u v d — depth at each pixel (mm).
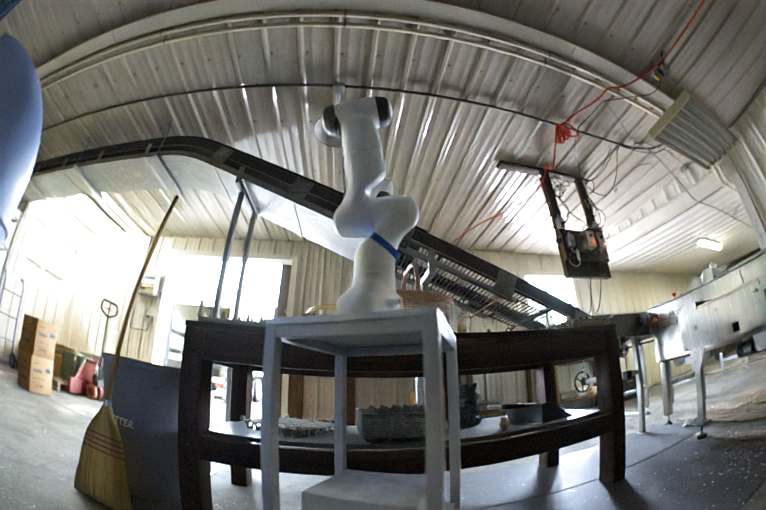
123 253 3426
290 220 2053
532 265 4333
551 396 1545
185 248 3635
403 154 2516
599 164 2476
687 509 412
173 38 1219
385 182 1221
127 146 1799
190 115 1888
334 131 846
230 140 2192
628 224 3276
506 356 1061
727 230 2717
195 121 1955
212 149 1878
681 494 517
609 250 3623
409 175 2750
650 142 2082
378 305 664
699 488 480
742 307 820
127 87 1463
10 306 1591
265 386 577
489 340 1077
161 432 826
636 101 1696
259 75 1685
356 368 974
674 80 1425
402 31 1434
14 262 1697
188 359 882
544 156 2439
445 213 3390
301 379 3202
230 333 949
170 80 1545
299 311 3580
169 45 1276
